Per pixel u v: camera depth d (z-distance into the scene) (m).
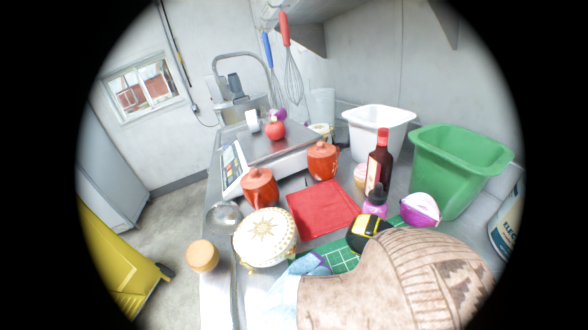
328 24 0.632
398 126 0.371
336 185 0.426
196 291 1.025
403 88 0.460
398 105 0.505
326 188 0.424
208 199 0.475
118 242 0.736
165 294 1.003
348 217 0.339
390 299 0.098
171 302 0.953
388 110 0.446
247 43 1.729
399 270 0.104
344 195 0.393
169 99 1.766
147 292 0.878
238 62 1.802
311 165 0.425
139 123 1.635
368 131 0.394
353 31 0.533
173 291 1.025
